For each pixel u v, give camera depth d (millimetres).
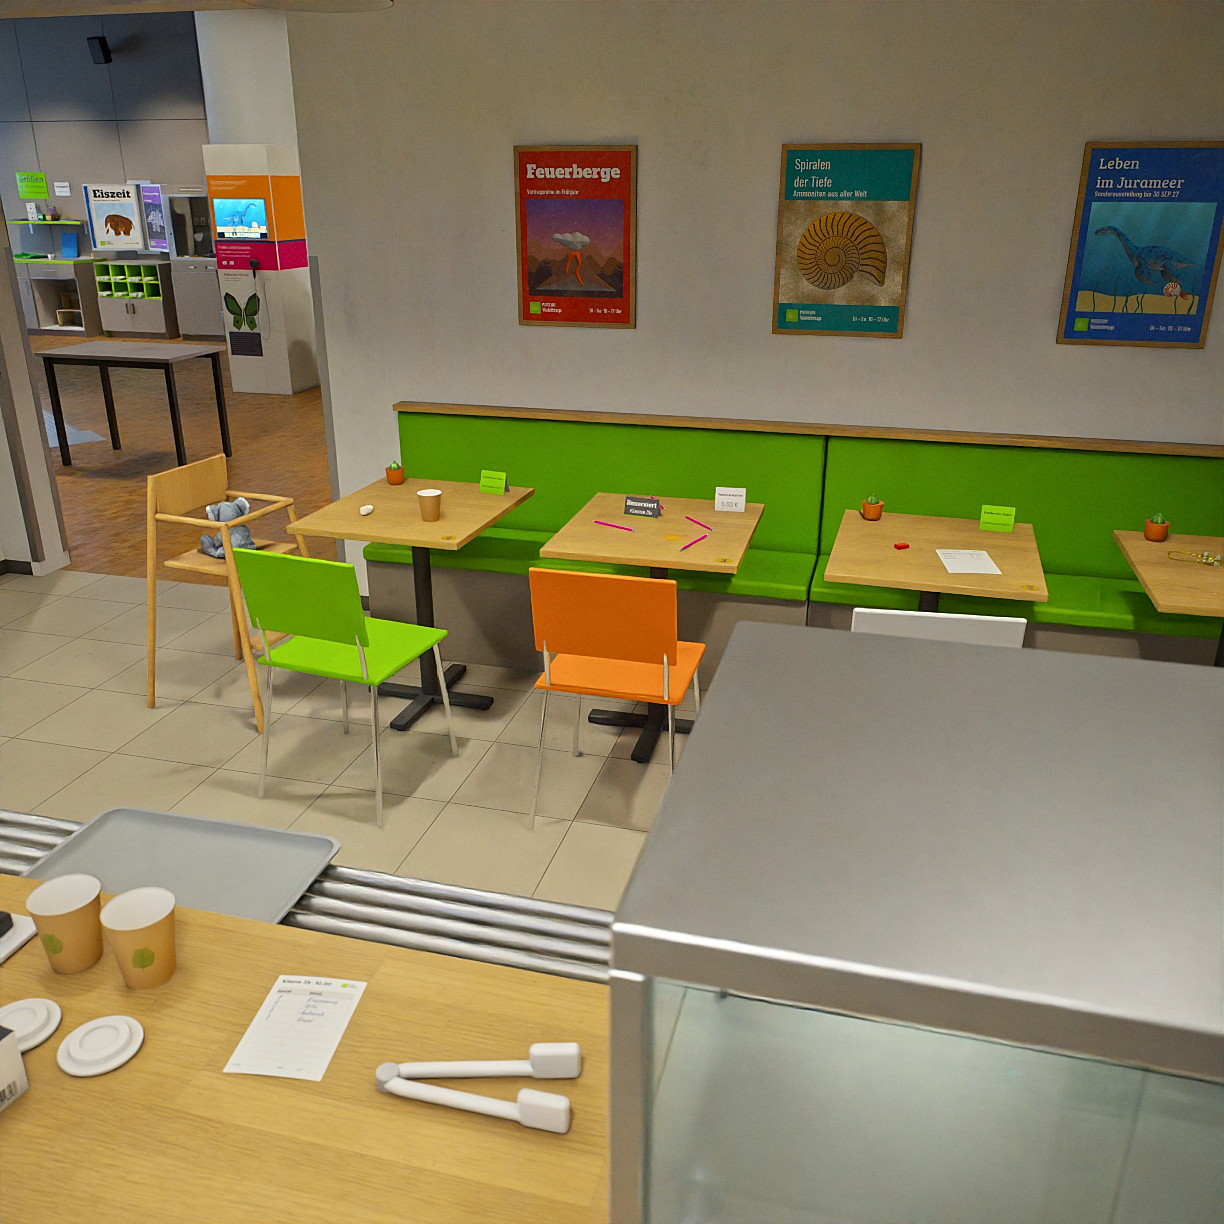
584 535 3395
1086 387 3729
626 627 2882
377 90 3989
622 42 3719
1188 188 3426
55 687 4067
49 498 5215
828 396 3963
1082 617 3565
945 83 3515
